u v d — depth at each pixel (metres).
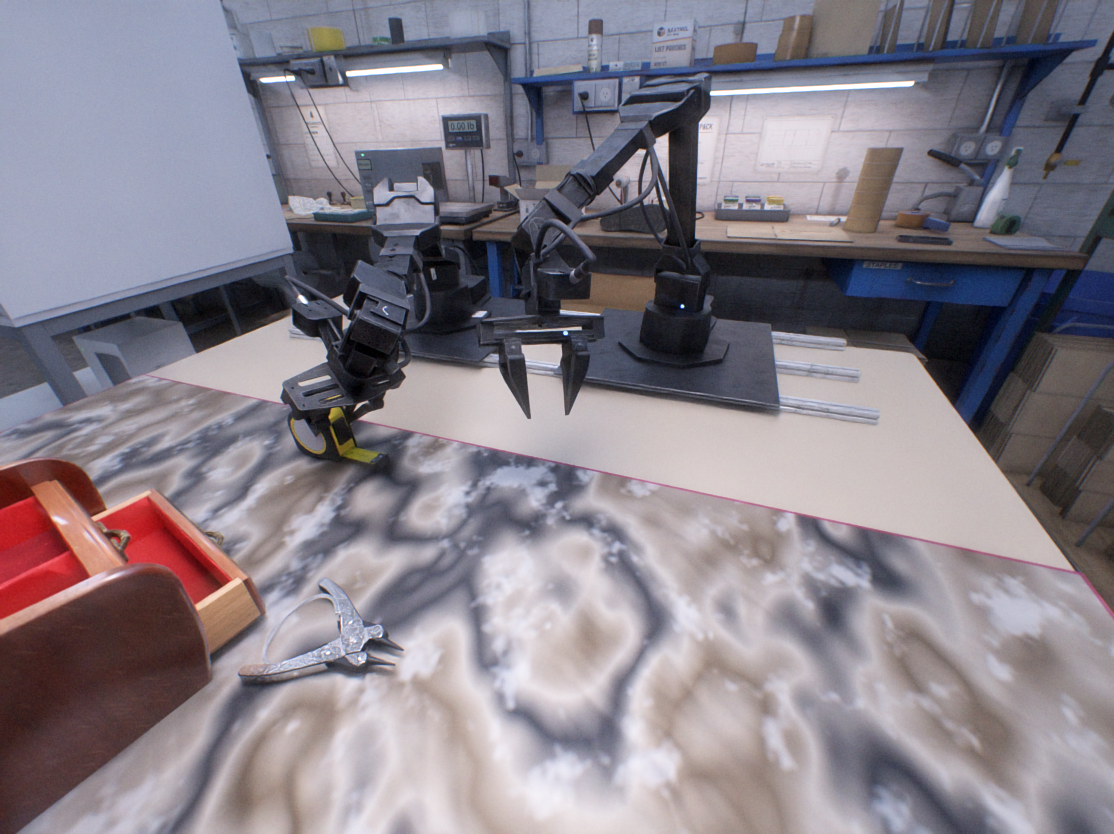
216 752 0.346
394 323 0.504
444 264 0.989
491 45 2.127
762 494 0.580
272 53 2.510
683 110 0.592
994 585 0.457
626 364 0.854
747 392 0.753
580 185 0.557
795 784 0.322
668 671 0.391
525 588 0.466
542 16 2.184
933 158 1.976
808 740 0.345
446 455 0.664
